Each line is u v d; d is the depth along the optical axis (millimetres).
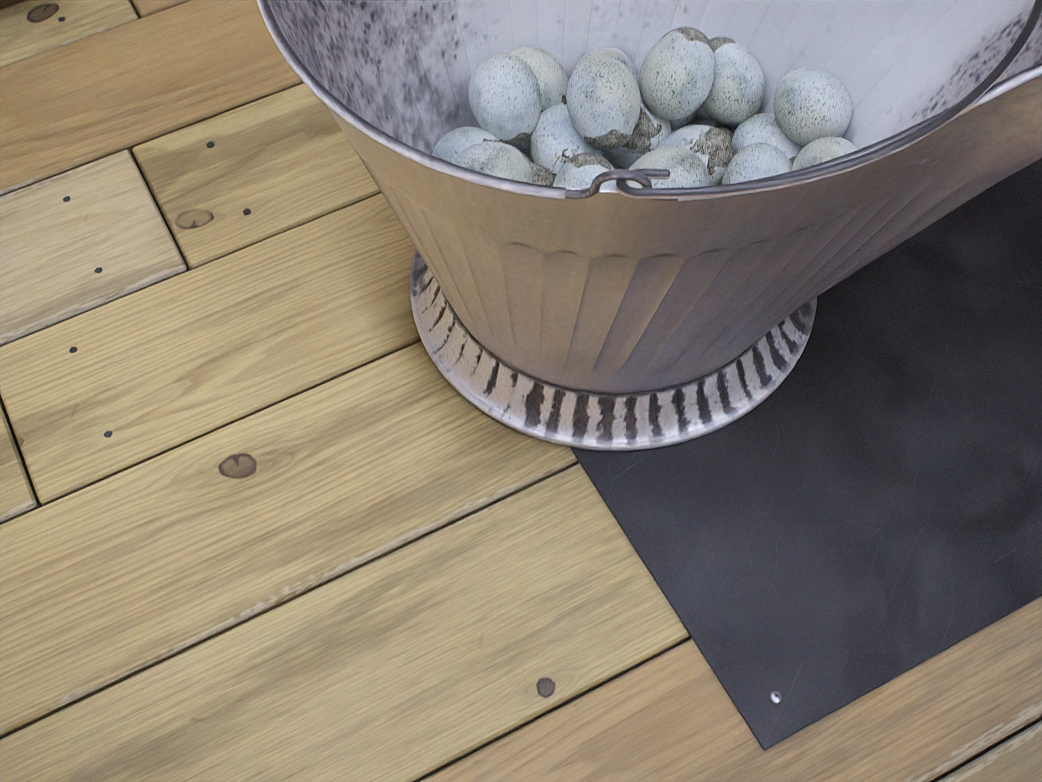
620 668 667
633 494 718
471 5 748
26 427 755
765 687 656
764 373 748
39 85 909
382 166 568
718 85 740
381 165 568
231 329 790
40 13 951
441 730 651
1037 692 654
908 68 706
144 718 658
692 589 686
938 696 654
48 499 730
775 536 702
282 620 685
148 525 718
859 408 745
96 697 665
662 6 771
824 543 699
